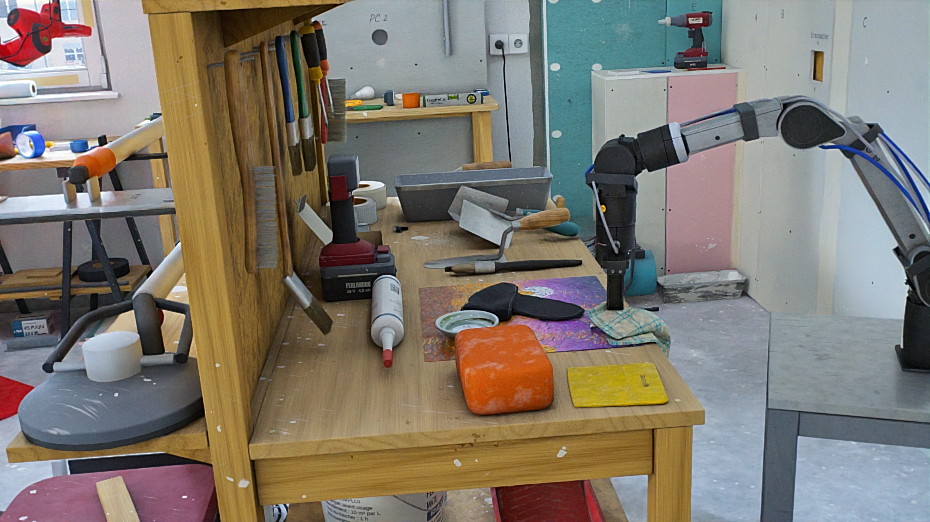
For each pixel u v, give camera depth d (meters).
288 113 1.430
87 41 3.859
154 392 1.089
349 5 3.745
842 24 2.808
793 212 3.267
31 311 4.084
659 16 3.843
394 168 3.947
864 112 2.711
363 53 3.803
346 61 3.807
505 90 3.757
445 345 1.353
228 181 1.154
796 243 3.260
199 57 0.970
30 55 3.296
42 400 1.090
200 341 1.046
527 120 3.992
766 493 1.237
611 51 3.870
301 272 1.754
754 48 3.525
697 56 3.756
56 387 1.111
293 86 1.893
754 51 3.527
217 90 1.125
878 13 2.593
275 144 1.264
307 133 1.609
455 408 1.151
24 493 1.458
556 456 1.131
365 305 1.549
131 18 3.767
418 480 1.128
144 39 3.793
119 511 1.357
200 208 1.003
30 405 1.096
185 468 1.509
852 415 1.171
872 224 2.709
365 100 3.797
